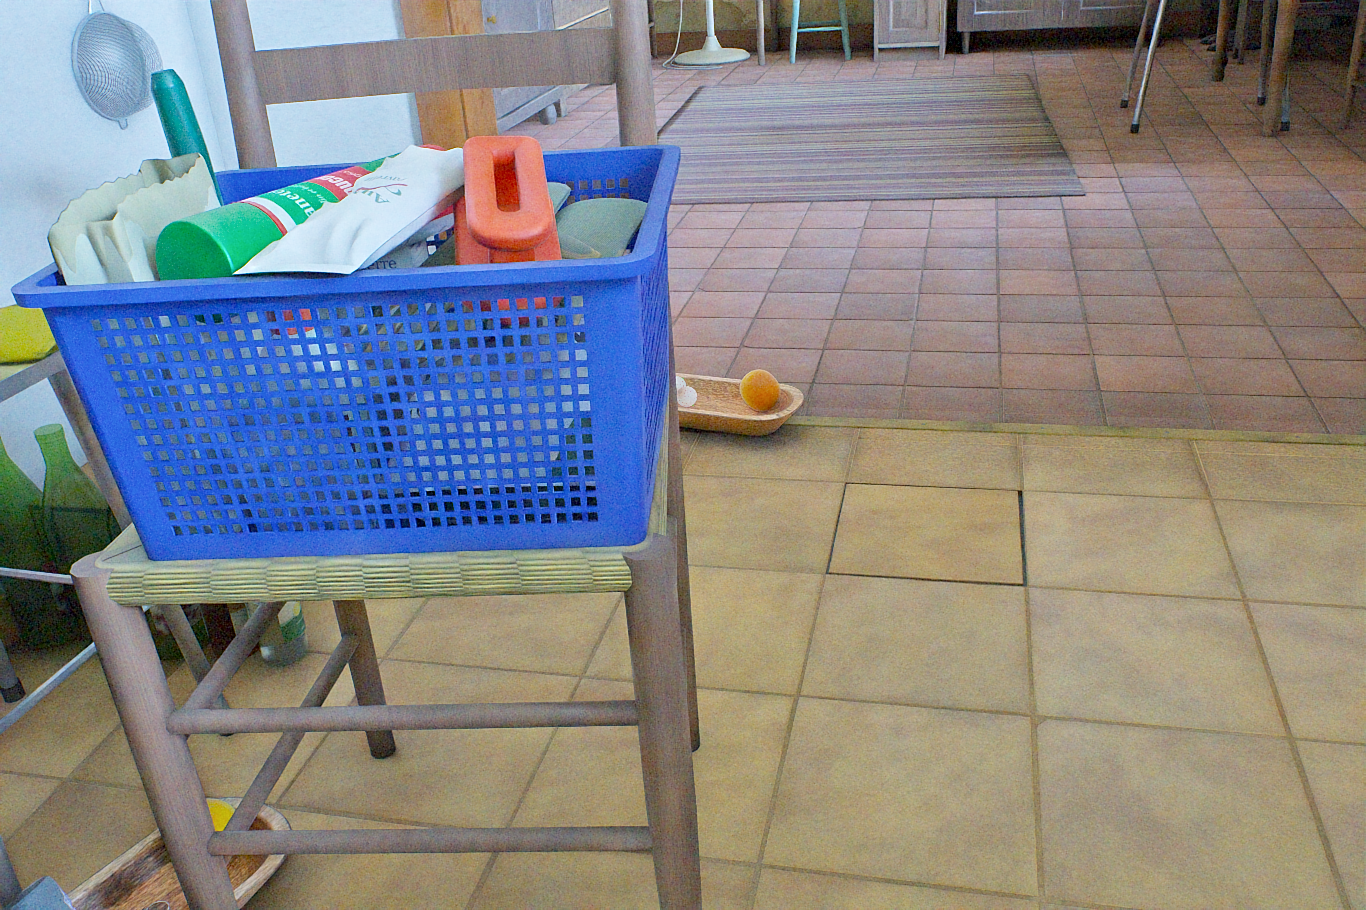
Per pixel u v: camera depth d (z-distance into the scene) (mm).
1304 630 1398
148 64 1688
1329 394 1963
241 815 998
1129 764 1218
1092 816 1157
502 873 1144
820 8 5728
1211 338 2210
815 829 1167
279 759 1061
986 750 1251
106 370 734
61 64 1610
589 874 1135
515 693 1394
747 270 2764
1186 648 1383
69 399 1147
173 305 710
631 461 750
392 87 1029
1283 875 1075
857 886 1099
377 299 701
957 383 2105
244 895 1073
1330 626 1401
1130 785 1191
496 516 809
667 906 911
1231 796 1167
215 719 861
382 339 714
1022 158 3522
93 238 722
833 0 5698
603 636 1487
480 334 710
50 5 1586
